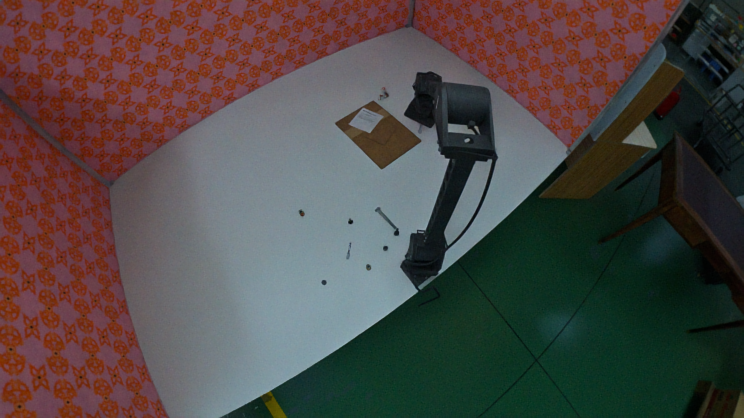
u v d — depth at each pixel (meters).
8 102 0.412
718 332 1.080
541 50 0.884
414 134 1.049
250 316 0.756
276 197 0.940
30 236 0.427
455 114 0.408
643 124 1.181
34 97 0.497
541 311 1.409
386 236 0.869
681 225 0.939
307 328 0.743
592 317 1.355
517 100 1.142
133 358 0.622
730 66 2.600
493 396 1.209
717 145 1.704
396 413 1.201
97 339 0.521
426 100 0.783
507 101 1.147
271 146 1.043
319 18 1.103
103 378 0.455
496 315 1.420
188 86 0.966
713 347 1.036
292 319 0.755
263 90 1.202
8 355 0.219
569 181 1.519
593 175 1.433
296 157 1.015
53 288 0.447
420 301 1.480
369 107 1.119
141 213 0.920
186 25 0.771
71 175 0.724
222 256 0.843
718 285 1.271
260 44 1.037
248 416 1.177
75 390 0.343
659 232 1.578
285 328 0.742
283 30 1.049
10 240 0.347
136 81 0.787
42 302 0.385
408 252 0.743
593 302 1.398
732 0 1.866
